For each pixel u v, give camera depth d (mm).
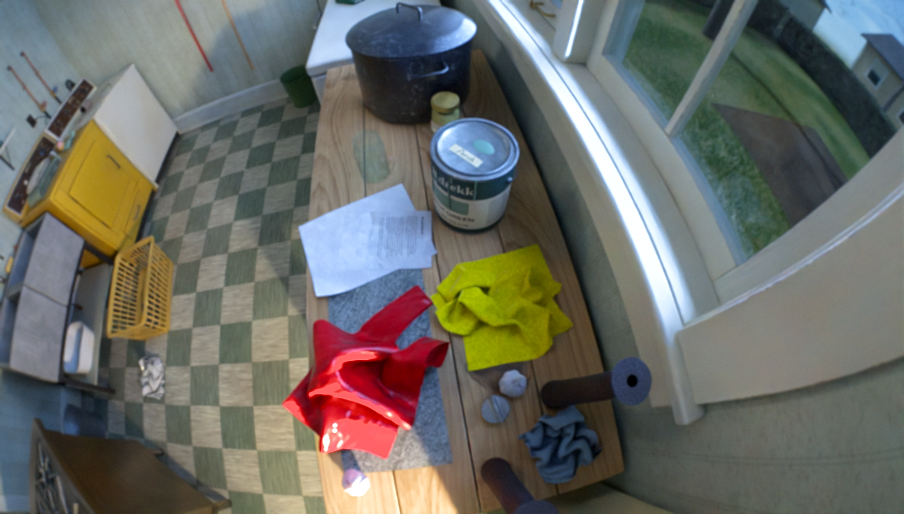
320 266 696
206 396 1351
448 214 681
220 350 1461
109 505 491
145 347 1438
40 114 883
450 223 708
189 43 1563
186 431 1257
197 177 1987
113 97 1285
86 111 1169
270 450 1262
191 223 1808
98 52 1157
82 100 1243
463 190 583
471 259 703
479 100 930
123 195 1525
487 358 610
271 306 1570
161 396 1311
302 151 2028
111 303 1286
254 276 1642
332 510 485
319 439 492
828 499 105
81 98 1228
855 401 111
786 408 197
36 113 838
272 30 1758
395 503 497
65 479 397
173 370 1395
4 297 647
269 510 1130
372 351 542
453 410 574
